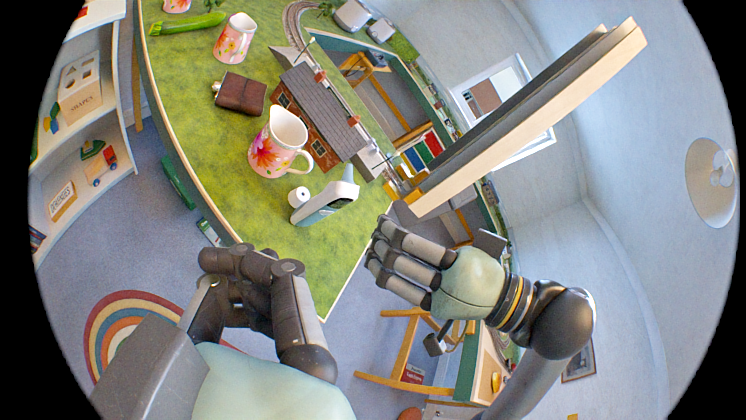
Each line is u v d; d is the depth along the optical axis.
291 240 0.313
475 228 3.003
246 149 0.295
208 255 0.078
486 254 0.170
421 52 1.969
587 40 0.245
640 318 0.506
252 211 0.274
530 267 1.998
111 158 0.286
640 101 0.411
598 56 0.191
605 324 0.806
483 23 1.520
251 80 0.307
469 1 1.414
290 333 0.050
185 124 0.206
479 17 1.493
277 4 0.488
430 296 0.169
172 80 0.183
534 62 1.531
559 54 1.112
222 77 0.276
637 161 0.645
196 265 0.656
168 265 0.534
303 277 0.086
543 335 0.116
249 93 0.302
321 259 0.345
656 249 0.489
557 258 1.784
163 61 0.160
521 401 0.141
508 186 2.458
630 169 0.767
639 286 0.677
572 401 0.528
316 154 0.406
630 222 0.890
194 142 0.217
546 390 0.129
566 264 1.629
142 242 0.448
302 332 0.052
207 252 0.079
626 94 0.521
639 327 0.464
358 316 1.299
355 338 1.194
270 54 0.401
